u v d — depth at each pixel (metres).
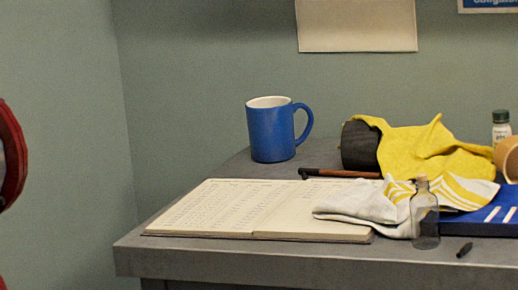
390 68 2.551
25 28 2.465
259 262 2.085
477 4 2.455
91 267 2.682
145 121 2.773
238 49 2.654
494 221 2.099
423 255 2.008
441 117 2.540
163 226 2.196
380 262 2.011
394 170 2.362
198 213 2.239
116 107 2.753
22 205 2.468
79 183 2.637
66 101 2.590
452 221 2.054
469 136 2.531
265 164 2.492
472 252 2.001
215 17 2.654
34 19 2.489
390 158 2.362
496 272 1.948
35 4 2.491
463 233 2.057
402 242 2.064
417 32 2.513
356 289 2.037
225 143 2.720
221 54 2.670
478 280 1.962
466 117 2.523
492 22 2.457
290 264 2.066
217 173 2.469
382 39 2.538
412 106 2.555
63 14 2.574
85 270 2.663
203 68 2.693
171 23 2.692
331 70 2.595
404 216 2.092
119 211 2.773
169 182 2.791
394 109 2.570
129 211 2.808
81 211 2.645
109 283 2.744
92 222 2.682
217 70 2.683
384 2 2.517
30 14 2.478
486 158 2.365
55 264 2.568
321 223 2.131
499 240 2.035
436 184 2.165
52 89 2.547
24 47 2.463
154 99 2.752
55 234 2.566
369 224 2.095
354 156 2.359
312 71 2.610
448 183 2.201
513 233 2.030
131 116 2.782
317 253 2.055
